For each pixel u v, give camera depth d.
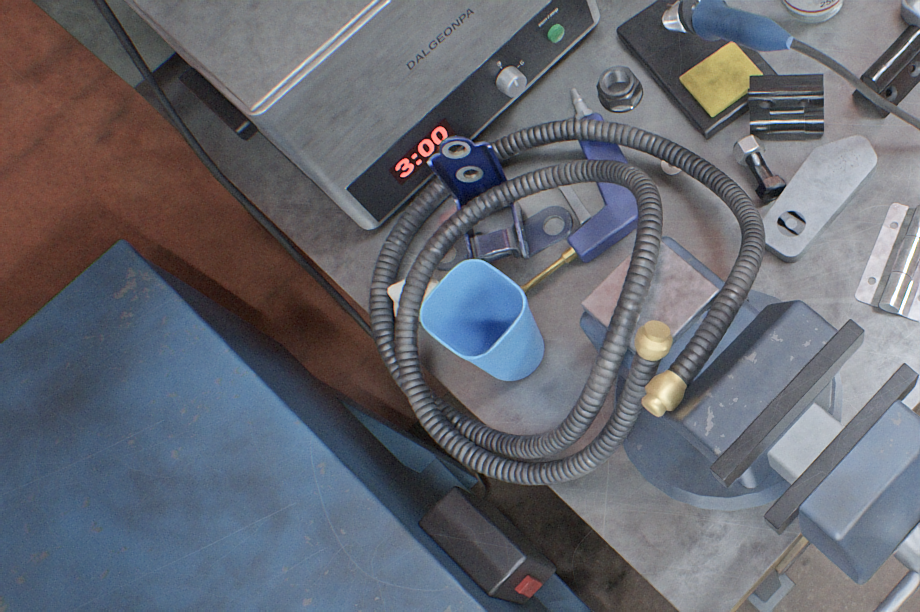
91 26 0.795
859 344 0.633
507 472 0.751
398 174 0.800
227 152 0.870
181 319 0.843
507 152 0.832
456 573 0.798
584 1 0.835
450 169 0.777
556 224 0.832
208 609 0.771
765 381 0.615
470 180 0.795
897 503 0.613
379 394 1.580
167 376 0.829
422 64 0.740
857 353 0.785
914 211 0.812
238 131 0.720
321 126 0.705
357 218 0.805
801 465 0.669
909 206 0.818
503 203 0.791
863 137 0.823
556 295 0.814
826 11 0.857
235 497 0.796
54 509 0.801
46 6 0.758
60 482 0.807
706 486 0.740
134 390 0.827
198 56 0.667
